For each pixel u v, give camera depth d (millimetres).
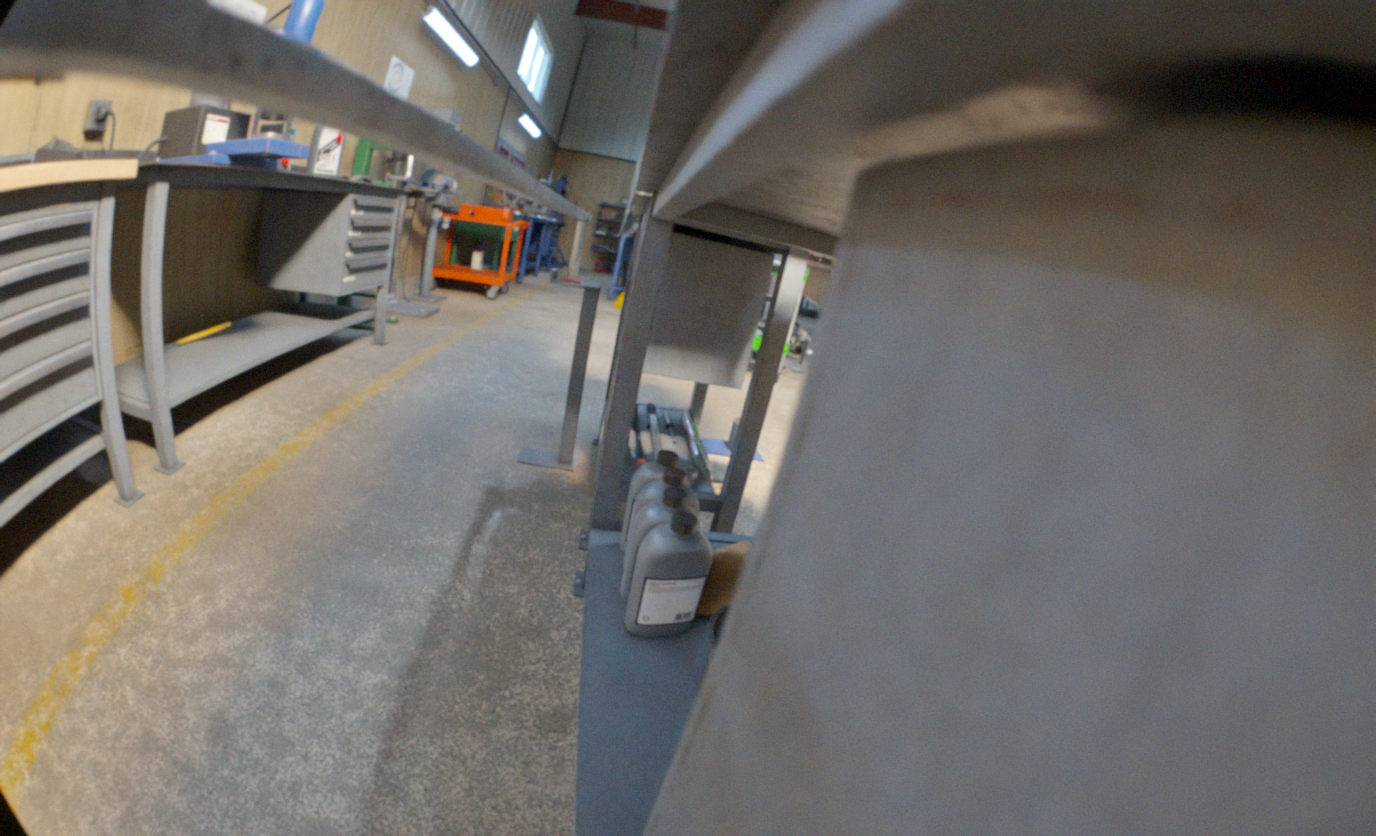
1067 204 73
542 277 7178
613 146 9633
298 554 857
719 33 170
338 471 1216
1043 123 154
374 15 1927
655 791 478
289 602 725
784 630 168
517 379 2402
